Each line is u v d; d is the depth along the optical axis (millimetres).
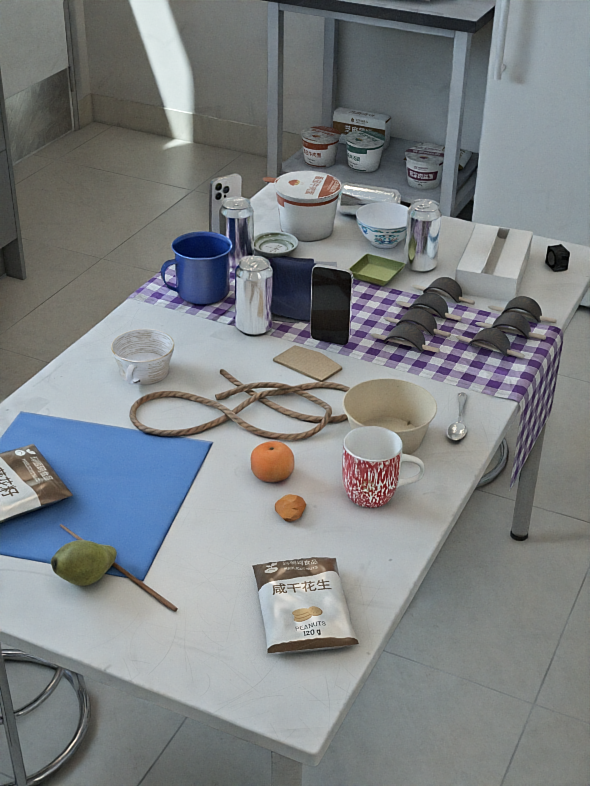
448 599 2598
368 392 1871
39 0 4362
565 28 3199
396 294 2230
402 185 3951
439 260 2348
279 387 1934
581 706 2354
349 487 1697
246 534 1658
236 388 1932
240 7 4328
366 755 2246
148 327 2117
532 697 2371
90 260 3874
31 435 1840
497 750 2261
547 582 2648
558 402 3239
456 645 2485
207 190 4339
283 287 2218
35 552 1617
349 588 1572
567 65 3247
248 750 2251
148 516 1685
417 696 2368
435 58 4102
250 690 1424
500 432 1871
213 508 1704
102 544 1634
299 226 2382
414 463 1800
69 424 1865
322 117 4347
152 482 1749
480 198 3562
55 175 4426
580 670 2433
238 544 1640
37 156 4570
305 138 4008
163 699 1420
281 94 3893
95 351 2047
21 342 3448
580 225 3466
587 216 3443
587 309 3664
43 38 4441
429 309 2161
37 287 3719
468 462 1804
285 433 1843
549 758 2248
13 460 1736
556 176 3422
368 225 2334
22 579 1575
